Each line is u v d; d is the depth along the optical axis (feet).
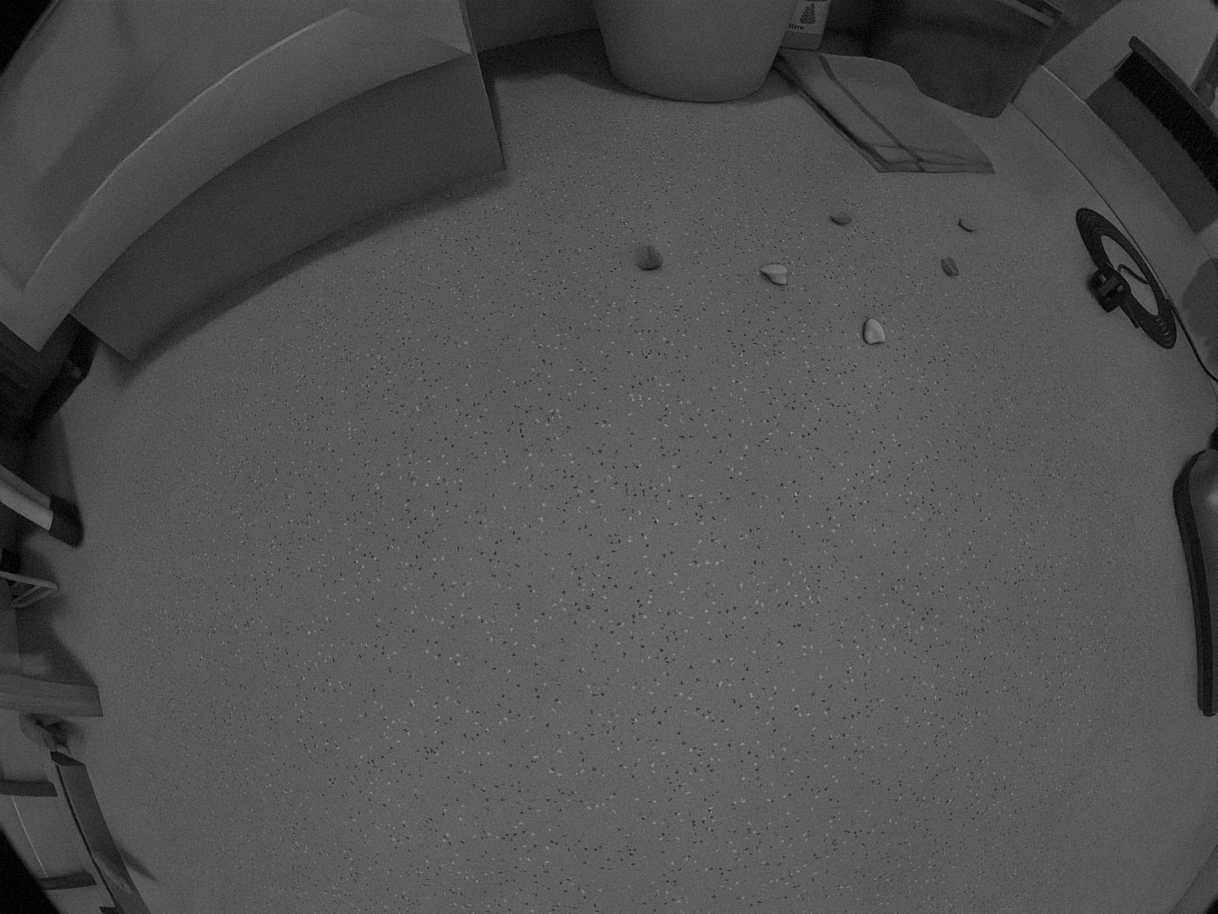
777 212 1.064
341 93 0.590
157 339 1.011
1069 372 0.913
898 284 0.988
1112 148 1.056
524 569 0.779
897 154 1.161
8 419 0.645
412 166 1.011
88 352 1.063
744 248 1.017
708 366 0.908
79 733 0.504
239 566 0.772
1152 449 0.828
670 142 1.171
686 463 0.839
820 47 1.534
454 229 1.061
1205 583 0.580
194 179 0.550
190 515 0.810
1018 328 0.956
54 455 0.885
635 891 0.570
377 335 0.955
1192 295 0.919
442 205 1.099
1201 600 0.589
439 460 0.850
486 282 0.993
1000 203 1.150
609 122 1.217
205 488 0.834
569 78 1.347
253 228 0.920
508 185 1.114
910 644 0.714
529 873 0.582
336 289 1.014
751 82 1.206
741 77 1.163
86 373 1.005
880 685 0.692
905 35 1.195
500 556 0.786
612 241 1.026
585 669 0.721
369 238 1.072
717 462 0.839
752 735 0.675
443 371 0.916
